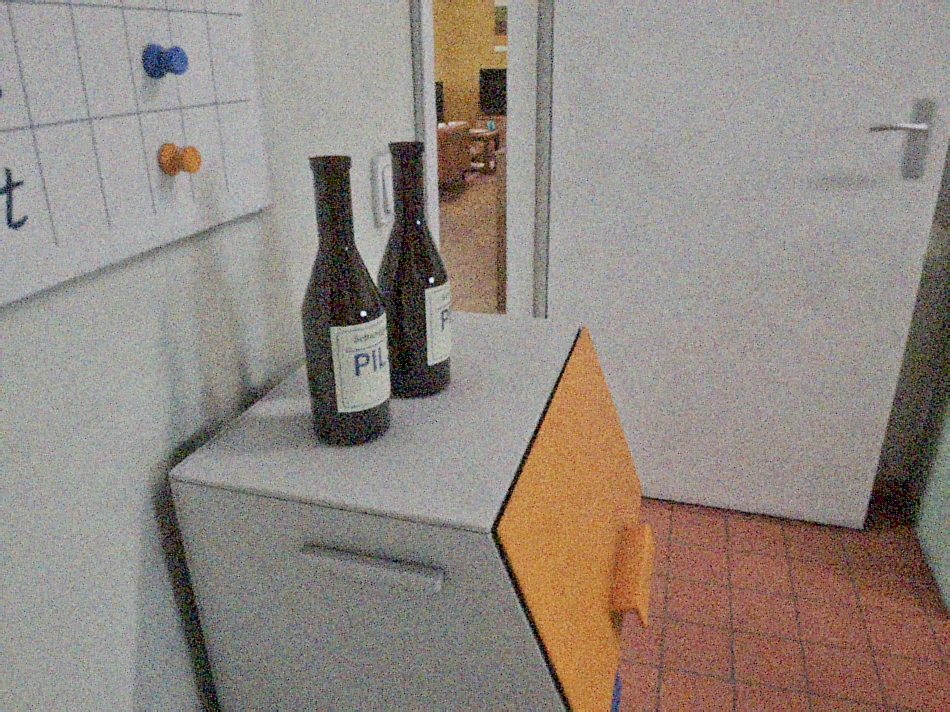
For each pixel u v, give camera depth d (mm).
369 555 476
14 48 359
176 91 483
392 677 515
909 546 1858
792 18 1537
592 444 679
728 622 1624
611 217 1822
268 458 518
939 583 1703
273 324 658
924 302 1827
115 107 432
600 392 757
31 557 416
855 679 1458
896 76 1515
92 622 468
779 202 1685
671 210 1770
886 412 1785
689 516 2008
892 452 1996
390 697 524
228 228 577
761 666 1501
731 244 1755
